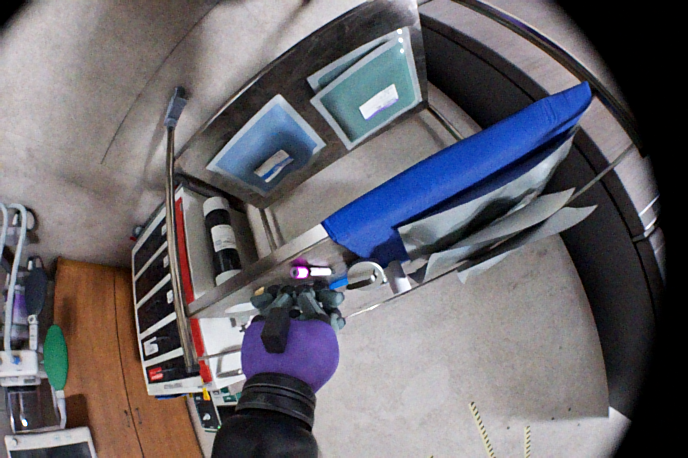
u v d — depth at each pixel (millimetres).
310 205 843
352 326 694
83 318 1076
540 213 203
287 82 414
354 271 348
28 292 554
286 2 431
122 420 984
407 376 575
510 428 369
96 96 485
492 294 480
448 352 524
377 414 598
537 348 379
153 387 846
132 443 949
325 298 222
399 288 458
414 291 606
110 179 824
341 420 655
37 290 584
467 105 581
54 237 925
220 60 570
